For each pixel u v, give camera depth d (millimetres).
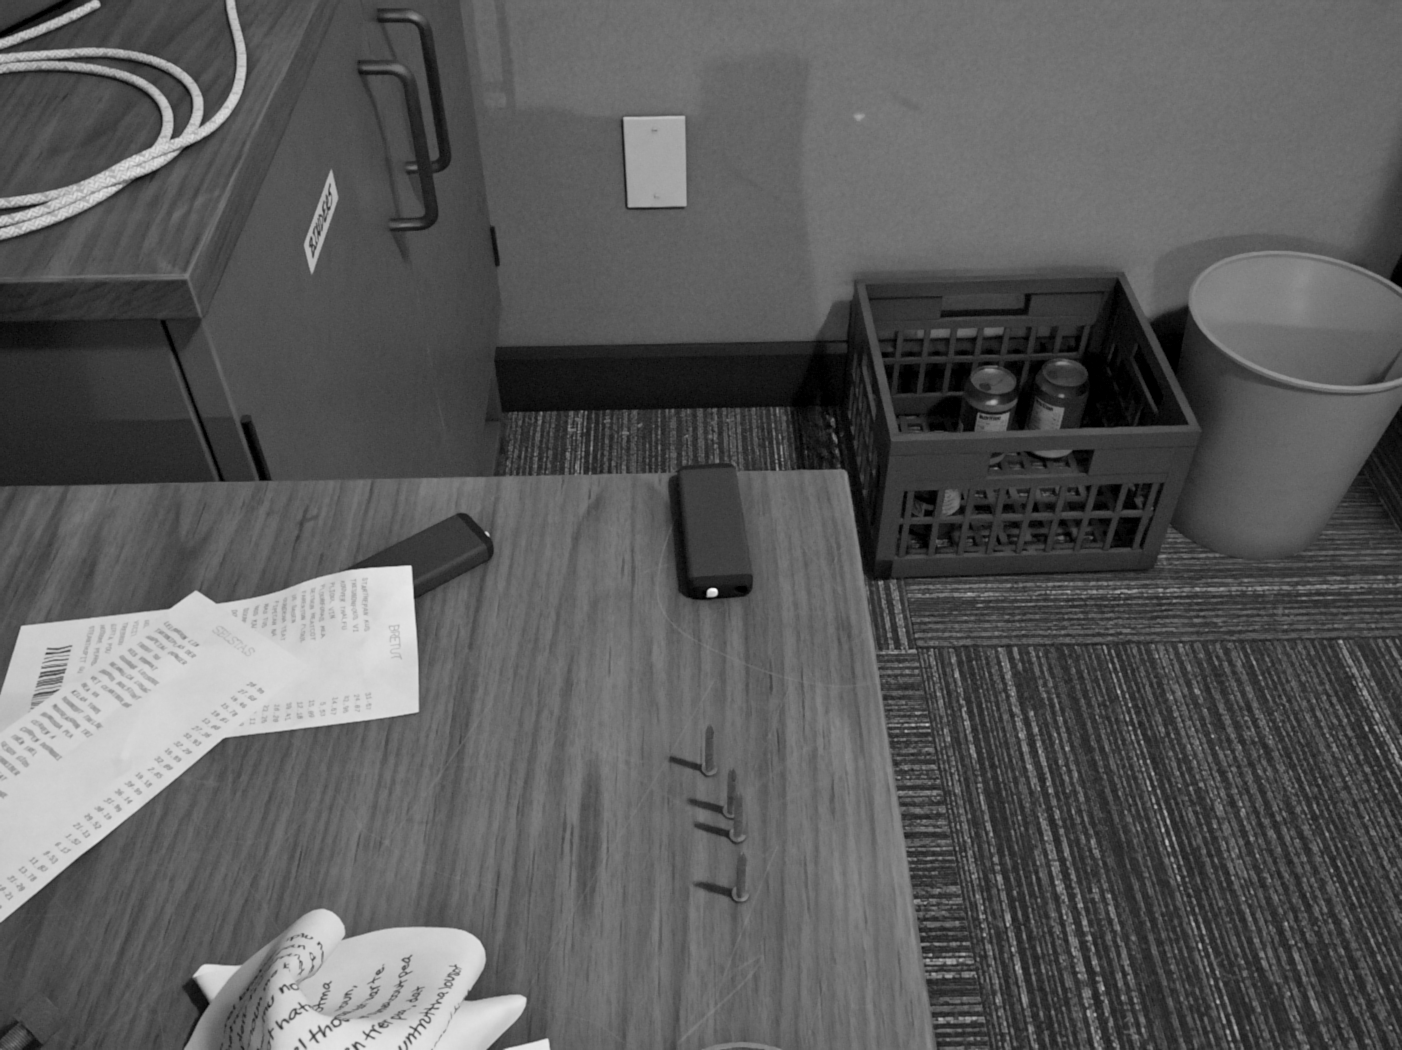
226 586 497
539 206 1524
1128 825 1267
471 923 396
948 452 1361
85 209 579
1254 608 1469
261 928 395
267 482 539
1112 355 1684
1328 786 1298
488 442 1596
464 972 353
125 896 403
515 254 1569
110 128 635
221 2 743
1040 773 1311
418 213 1046
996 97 1440
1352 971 1158
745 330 1657
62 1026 355
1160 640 1436
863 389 1530
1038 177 1512
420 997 339
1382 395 1325
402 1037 318
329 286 776
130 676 464
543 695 458
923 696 1382
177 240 562
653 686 461
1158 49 1405
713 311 1635
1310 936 1183
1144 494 1605
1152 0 1367
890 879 405
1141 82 1432
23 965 387
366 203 872
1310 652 1422
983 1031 1121
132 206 583
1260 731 1347
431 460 1078
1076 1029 1122
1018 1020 1128
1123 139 1480
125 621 484
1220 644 1431
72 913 399
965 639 1439
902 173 1504
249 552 510
